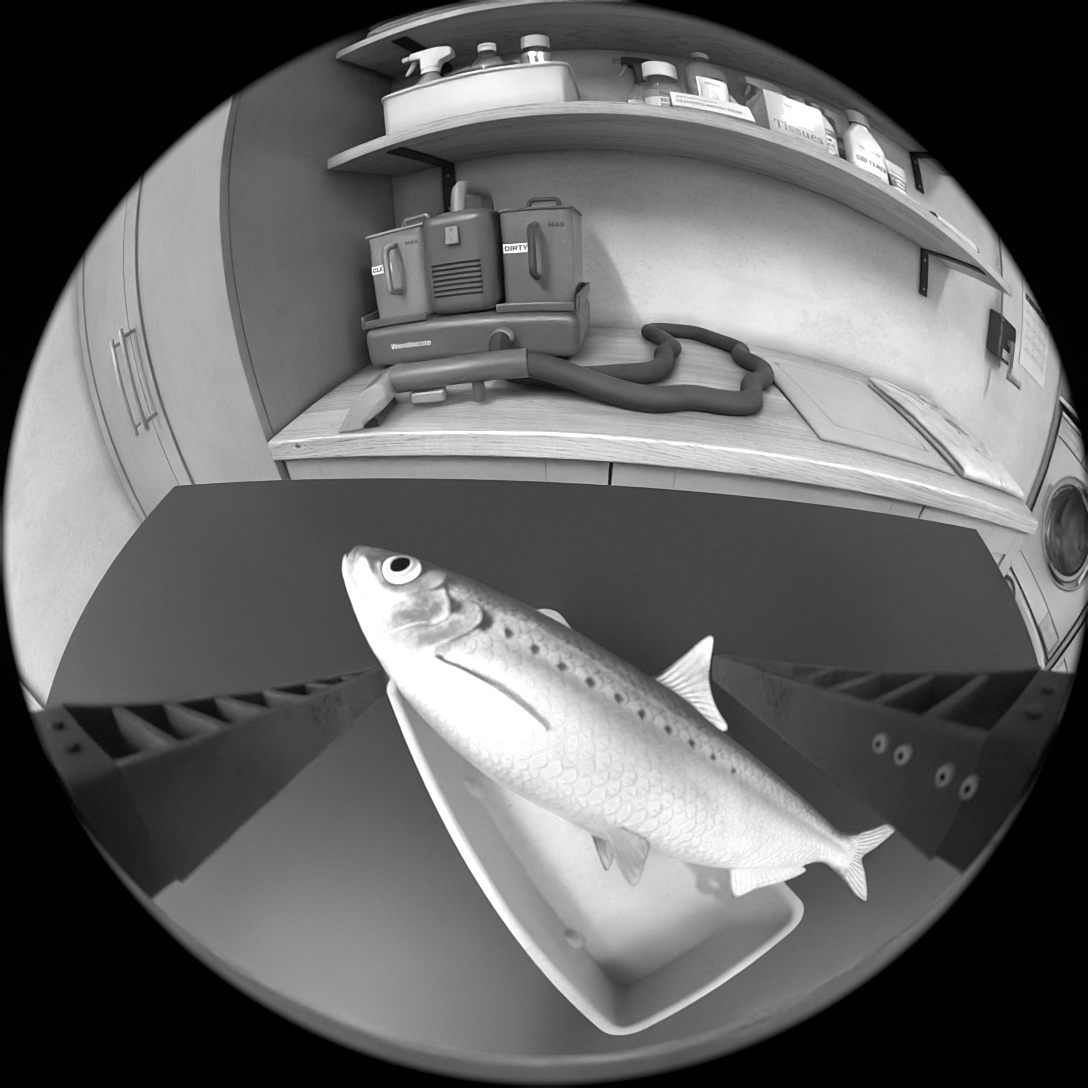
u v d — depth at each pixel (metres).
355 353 0.664
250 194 0.258
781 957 0.077
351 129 0.357
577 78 0.357
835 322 0.642
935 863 0.071
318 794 0.166
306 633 0.253
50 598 0.331
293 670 0.228
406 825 0.160
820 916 0.090
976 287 0.339
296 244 0.408
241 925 0.078
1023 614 0.628
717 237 0.597
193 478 0.577
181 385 0.429
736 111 0.250
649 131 0.354
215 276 0.298
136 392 0.390
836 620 0.239
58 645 0.339
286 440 0.460
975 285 0.337
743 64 0.191
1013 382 0.371
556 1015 0.073
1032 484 0.582
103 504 0.582
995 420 0.565
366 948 0.097
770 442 0.392
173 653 0.226
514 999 0.082
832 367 0.686
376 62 0.213
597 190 0.576
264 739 0.053
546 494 0.362
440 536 0.326
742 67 0.207
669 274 0.683
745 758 0.097
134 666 0.206
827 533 0.309
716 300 0.698
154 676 0.204
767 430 0.414
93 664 0.189
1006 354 0.366
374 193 0.537
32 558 0.253
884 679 0.058
